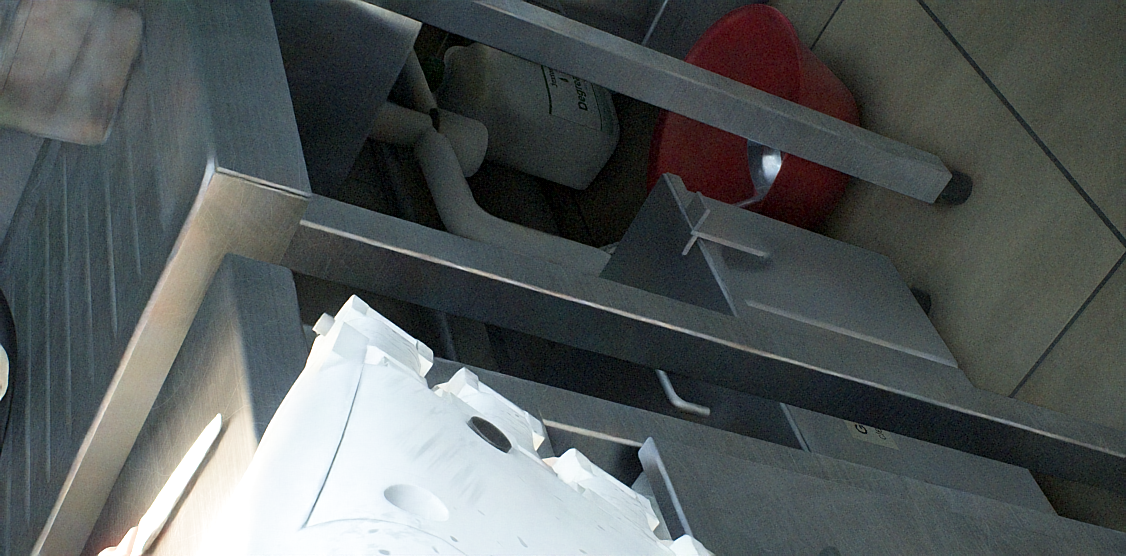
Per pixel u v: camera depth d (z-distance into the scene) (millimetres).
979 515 1137
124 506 948
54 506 1092
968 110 1754
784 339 1206
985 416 1272
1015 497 1428
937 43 1826
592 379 1618
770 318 1473
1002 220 1667
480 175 2517
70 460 1082
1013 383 1599
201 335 899
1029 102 1676
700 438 1038
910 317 1628
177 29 1124
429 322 2119
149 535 867
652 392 1517
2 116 1773
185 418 887
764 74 2023
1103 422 1491
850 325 1544
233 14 1128
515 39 1473
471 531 147
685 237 1518
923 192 1697
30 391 1282
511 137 2350
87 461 1073
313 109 1519
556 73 2413
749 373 1183
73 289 1239
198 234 987
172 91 1095
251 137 1008
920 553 1028
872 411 1237
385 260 1045
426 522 143
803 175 1837
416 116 1776
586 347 1130
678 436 1027
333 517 141
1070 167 1604
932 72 1821
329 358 185
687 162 2054
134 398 1050
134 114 1205
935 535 1055
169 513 857
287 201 988
